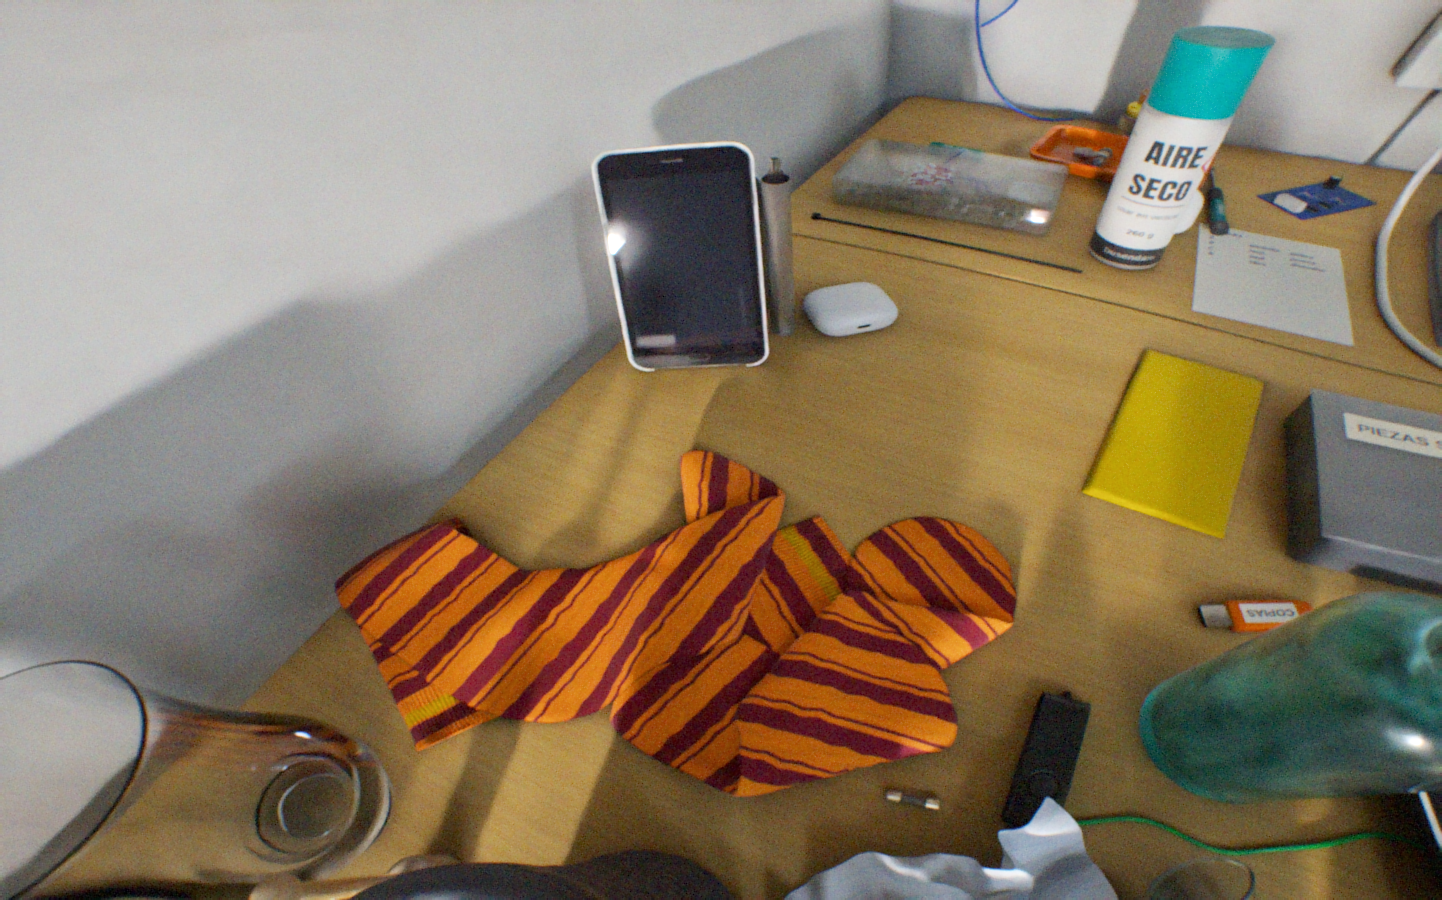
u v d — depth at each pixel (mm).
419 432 383
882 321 440
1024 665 295
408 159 295
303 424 312
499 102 321
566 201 399
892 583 324
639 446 398
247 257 253
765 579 332
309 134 250
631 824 262
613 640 312
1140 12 562
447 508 378
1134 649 295
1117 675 288
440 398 386
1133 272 480
